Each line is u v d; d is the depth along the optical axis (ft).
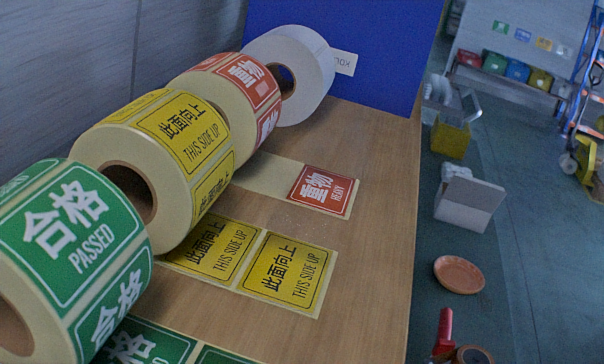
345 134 1.812
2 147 1.142
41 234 0.591
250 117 1.240
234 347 0.862
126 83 1.714
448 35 32.630
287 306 0.976
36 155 1.308
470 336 3.817
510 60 20.990
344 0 1.950
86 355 0.618
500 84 21.721
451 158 6.998
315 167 1.521
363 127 1.910
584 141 14.663
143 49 1.753
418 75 2.014
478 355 3.346
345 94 2.133
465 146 6.915
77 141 0.917
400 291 1.093
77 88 1.417
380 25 1.960
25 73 1.146
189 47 2.163
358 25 1.983
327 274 1.091
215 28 2.395
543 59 20.615
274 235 1.175
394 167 1.653
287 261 1.099
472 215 5.243
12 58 1.073
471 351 3.414
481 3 20.315
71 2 1.233
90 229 0.656
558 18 19.555
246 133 1.263
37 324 0.573
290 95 1.676
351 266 1.140
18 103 1.157
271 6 2.035
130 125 0.879
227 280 1.005
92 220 0.667
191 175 0.916
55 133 1.373
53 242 0.596
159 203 0.932
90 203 0.682
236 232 1.154
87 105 1.505
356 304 1.028
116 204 0.719
